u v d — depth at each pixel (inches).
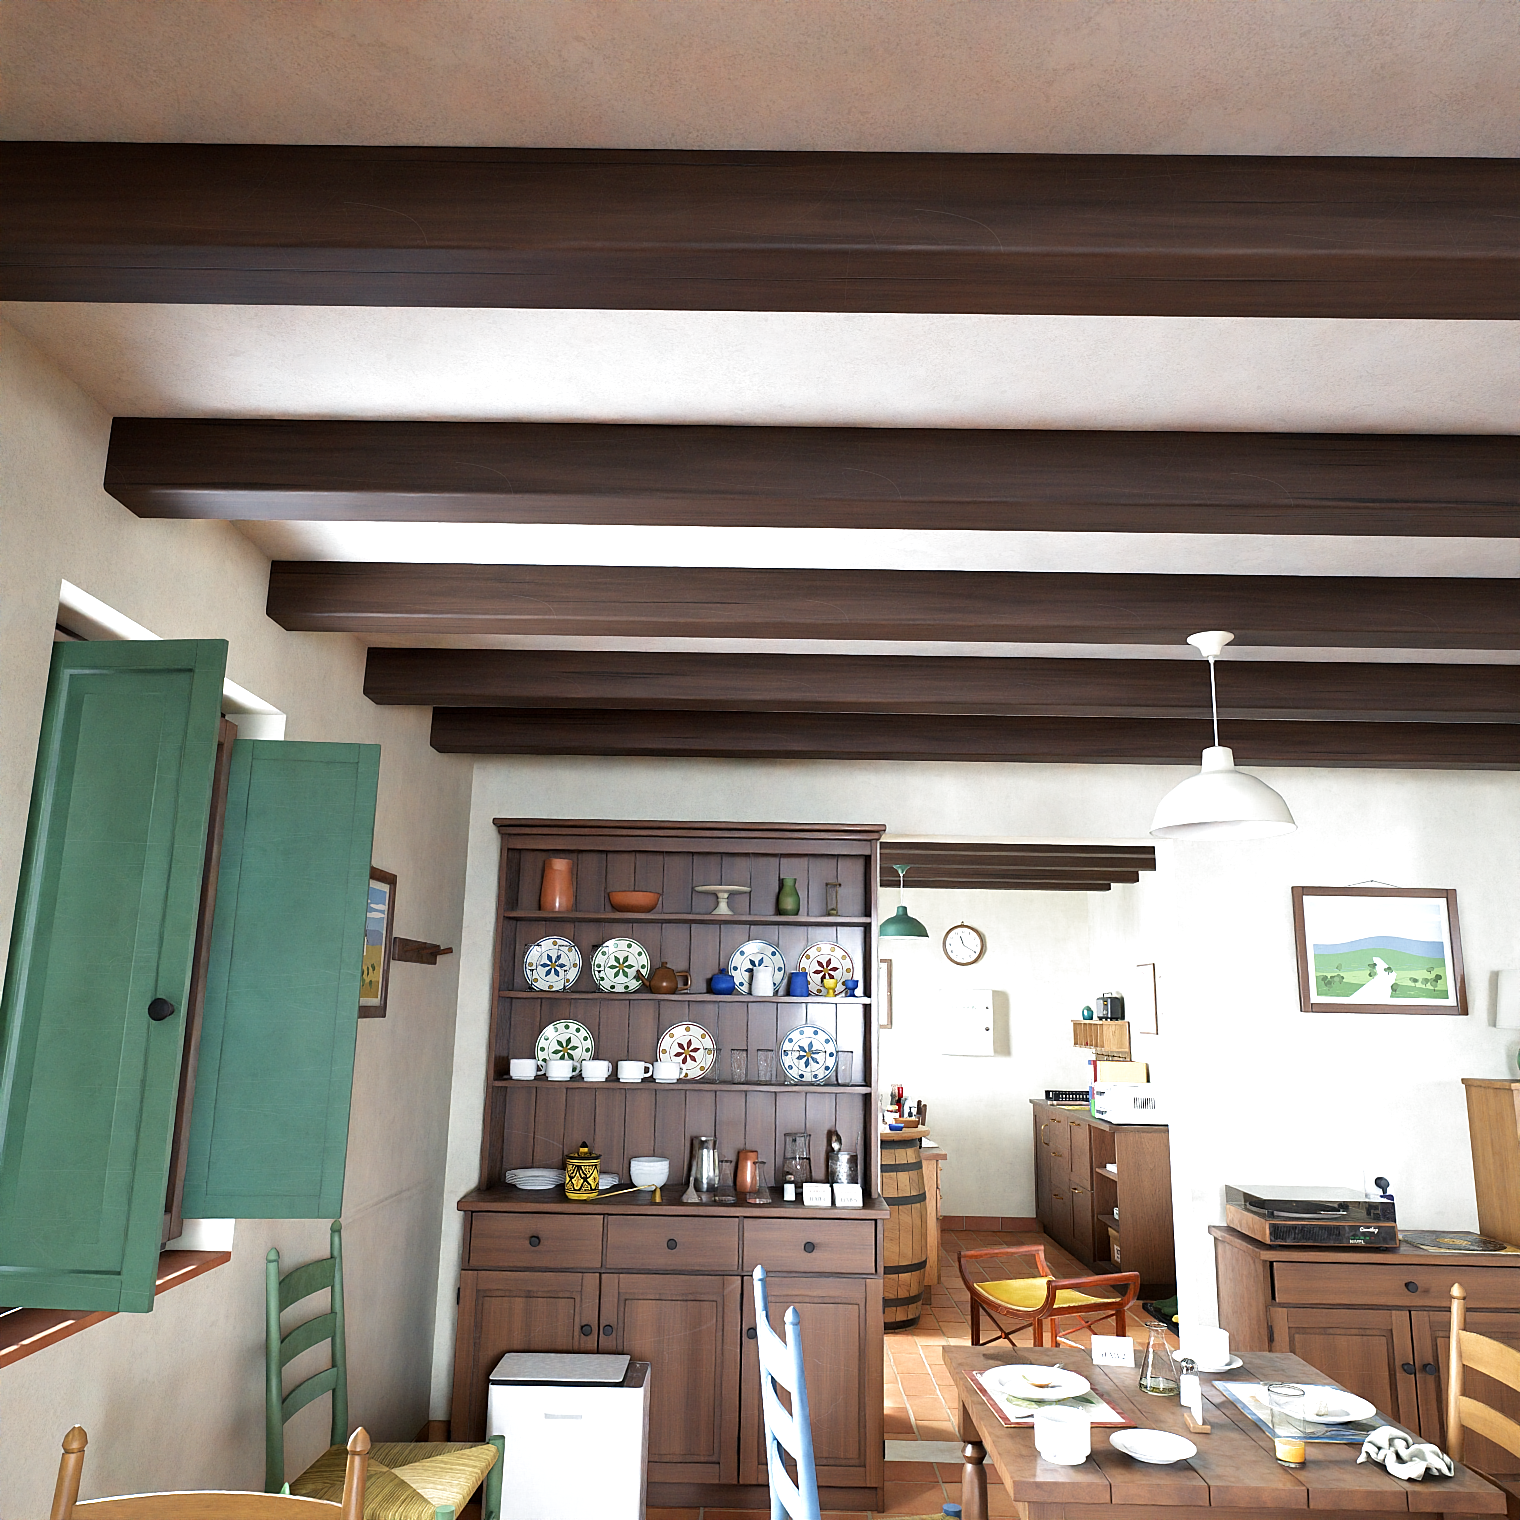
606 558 103.90
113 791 74.67
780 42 48.23
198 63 49.87
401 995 145.58
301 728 113.19
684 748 155.58
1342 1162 166.57
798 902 167.95
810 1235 148.28
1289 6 46.09
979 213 53.38
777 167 53.92
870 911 165.73
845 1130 167.33
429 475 79.13
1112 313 57.46
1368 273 54.05
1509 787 177.13
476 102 51.73
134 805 74.32
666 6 46.60
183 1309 92.10
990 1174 331.51
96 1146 70.18
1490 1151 162.26
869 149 54.10
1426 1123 167.53
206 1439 96.51
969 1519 101.55
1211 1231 163.30
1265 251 52.96
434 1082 160.80
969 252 53.18
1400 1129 167.39
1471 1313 146.29
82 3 47.00
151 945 72.55
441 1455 109.91
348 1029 101.20
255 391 76.53
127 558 82.27
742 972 170.98
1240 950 172.68
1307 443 79.15
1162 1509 77.89
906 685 129.88
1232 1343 157.44
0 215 53.69
